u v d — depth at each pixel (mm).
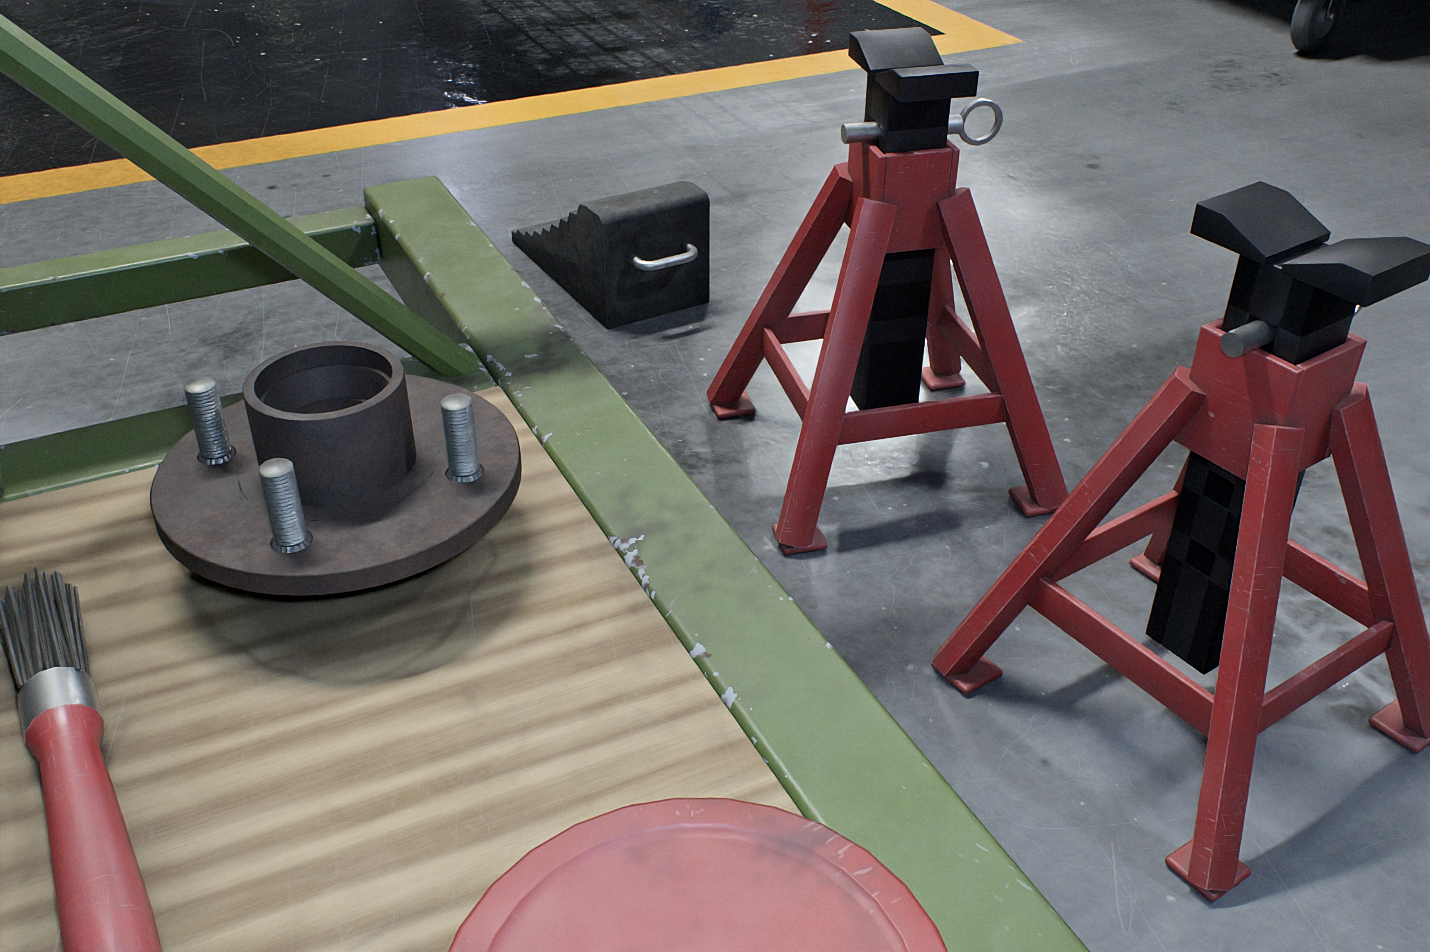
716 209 1315
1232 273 1204
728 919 293
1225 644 620
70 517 553
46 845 412
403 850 411
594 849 307
